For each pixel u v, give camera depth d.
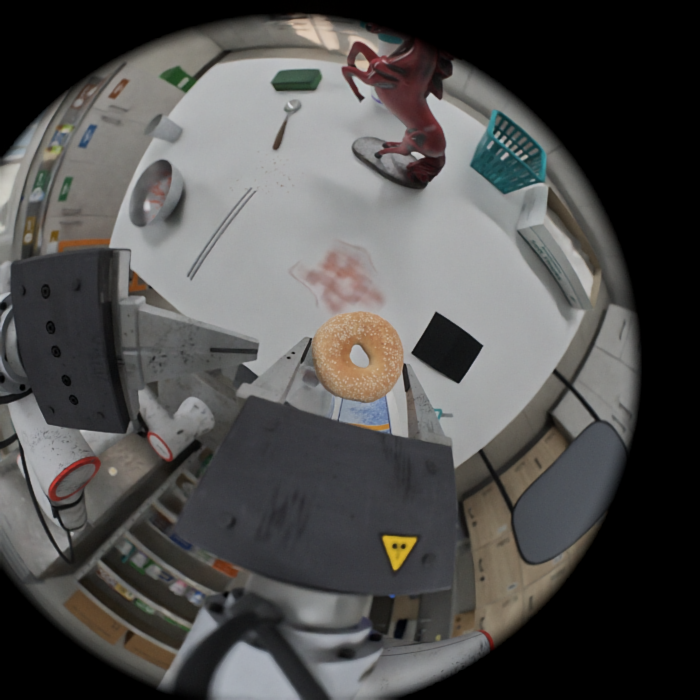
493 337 0.244
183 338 0.115
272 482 0.075
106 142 0.433
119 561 0.681
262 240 0.324
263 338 0.392
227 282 0.375
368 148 0.190
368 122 0.174
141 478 0.838
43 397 0.074
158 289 0.441
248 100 0.193
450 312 0.264
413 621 1.059
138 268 0.443
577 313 0.122
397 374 0.165
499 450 0.913
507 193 0.133
